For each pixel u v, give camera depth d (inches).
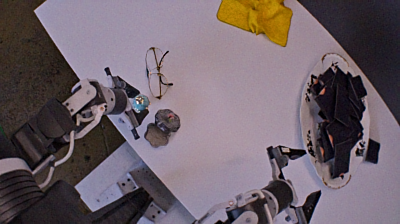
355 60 28.86
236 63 28.93
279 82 28.33
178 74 28.54
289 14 30.46
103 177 34.02
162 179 25.44
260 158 25.99
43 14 30.96
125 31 30.03
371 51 25.36
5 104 55.81
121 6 31.04
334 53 27.63
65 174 51.58
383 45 23.02
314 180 25.14
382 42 22.93
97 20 30.50
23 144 15.35
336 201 24.28
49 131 15.96
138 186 31.18
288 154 17.82
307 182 25.11
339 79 25.80
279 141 26.47
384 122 26.82
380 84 26.77
